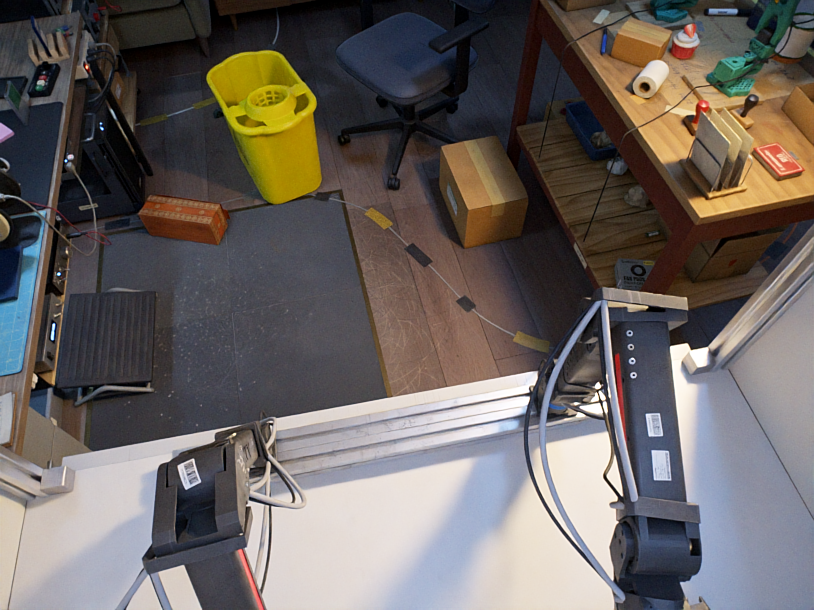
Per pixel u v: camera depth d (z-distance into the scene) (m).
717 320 2.077
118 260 2.310
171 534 0.556
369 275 2.234
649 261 1.811
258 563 0.740
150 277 2.258
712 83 1.446
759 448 1.024
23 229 1.414
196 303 2.182
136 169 2.429
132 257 2.317
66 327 1.996
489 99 2.811
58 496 1.011
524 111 2.214
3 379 1.191
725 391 1.086
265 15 3.286
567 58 1.753
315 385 1.978
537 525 0.962
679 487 0.570
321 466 0.988
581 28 1.631
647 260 1.813
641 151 1.467
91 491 1.014
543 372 0.623
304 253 2.304
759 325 0.964
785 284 0.876
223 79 2.353
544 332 2.069
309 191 2.482
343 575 0.927
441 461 1.027
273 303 2.172
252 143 2.149
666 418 0.588
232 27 3.228
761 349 1.011
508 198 2.128
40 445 1.282
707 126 1.184
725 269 1.784
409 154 2.608
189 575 0.574
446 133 2.681
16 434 1.122
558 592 0.905
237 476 0.604
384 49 2.264
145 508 0.995
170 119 2.794
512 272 2.222
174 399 1.963
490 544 0.947
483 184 2.172
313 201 2.462
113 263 2.302
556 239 2.308
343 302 2.167
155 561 0.544
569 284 2.184
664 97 1.451
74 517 0.990
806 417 0.933
